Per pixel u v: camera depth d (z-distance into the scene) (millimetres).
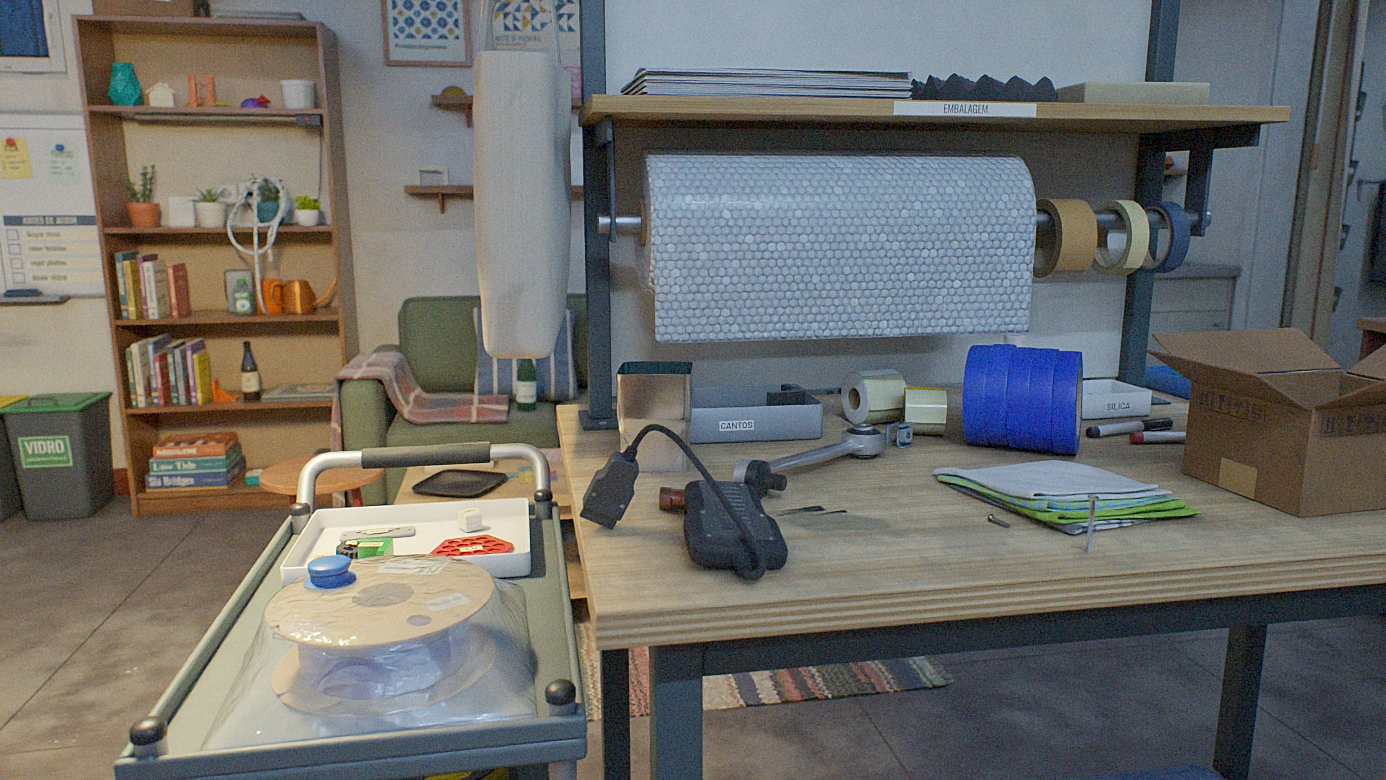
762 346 1303
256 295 3766
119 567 3092
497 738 747
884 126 1193
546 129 1026
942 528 860
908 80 1050
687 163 1064
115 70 3357
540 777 1220
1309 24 3683
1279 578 792
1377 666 2438
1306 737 2120
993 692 2313
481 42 3759
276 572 1093
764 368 1310
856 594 723
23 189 3555
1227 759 1607
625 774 1399
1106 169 1343
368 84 3715
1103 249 1271
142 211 3437
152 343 3494
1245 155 3869
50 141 3540
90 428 3559
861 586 733
